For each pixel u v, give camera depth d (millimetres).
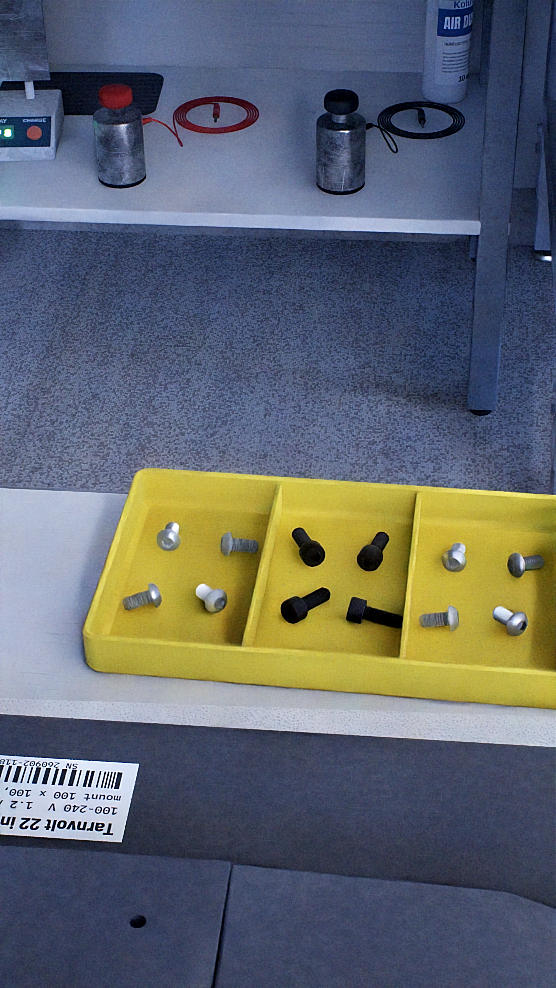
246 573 675
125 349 2378
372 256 2581
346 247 2606
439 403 2253
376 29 2410
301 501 703
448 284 2508
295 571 675
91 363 2350
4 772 561
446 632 644
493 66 1915
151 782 557
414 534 669
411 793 550
